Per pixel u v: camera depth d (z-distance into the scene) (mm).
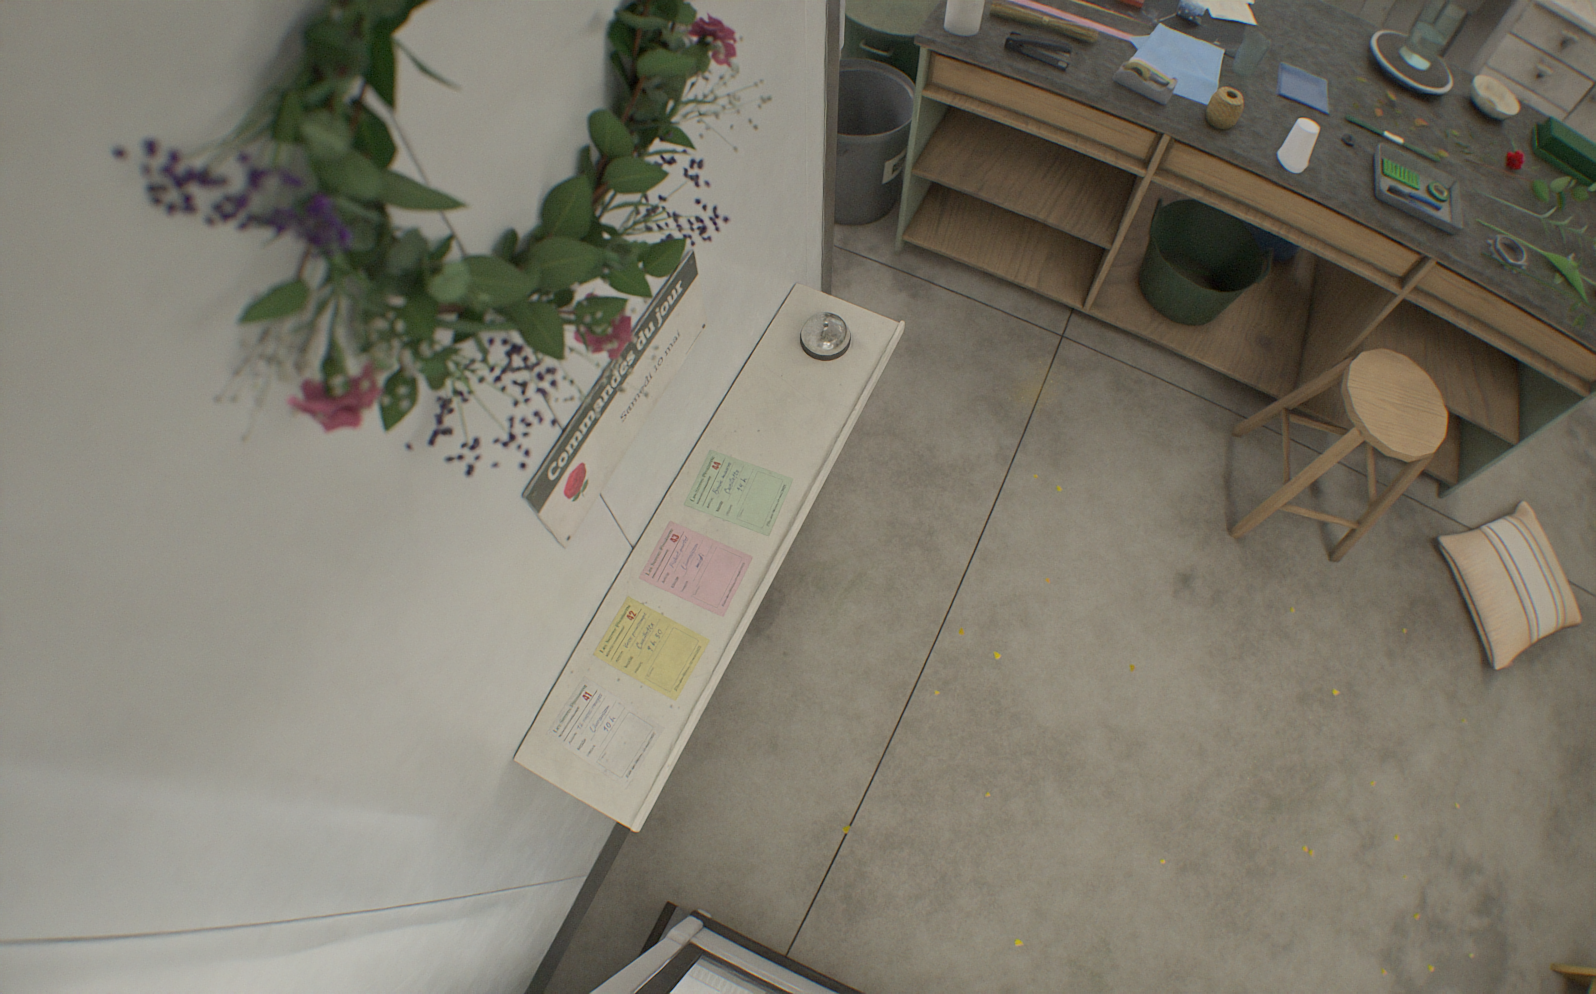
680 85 669
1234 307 2526
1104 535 2314
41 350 299
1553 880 1826
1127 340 2593
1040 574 2268
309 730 617
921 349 2574
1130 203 2142
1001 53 1884
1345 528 2315
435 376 580
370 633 658
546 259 622
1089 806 2003
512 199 607
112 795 422
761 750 2075
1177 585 2249
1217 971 1809
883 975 1838
